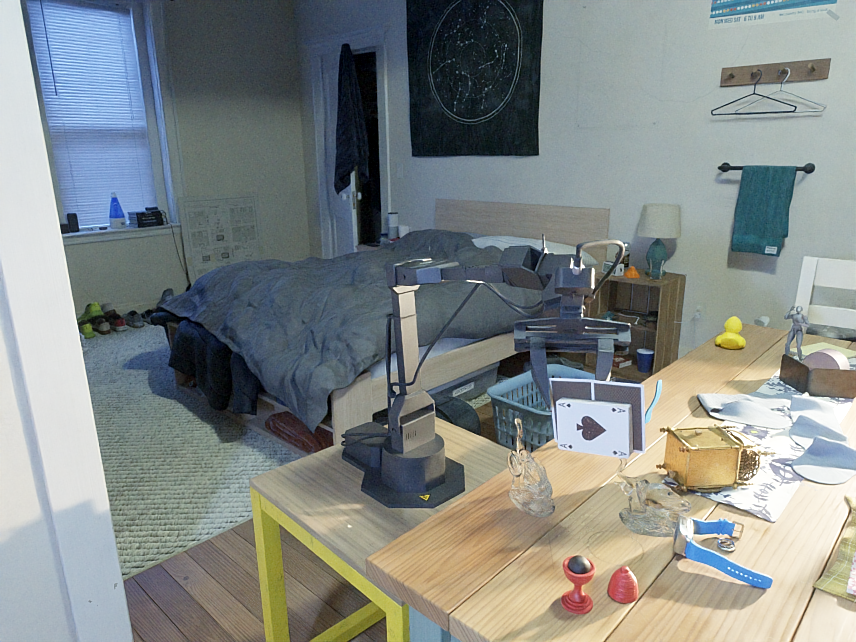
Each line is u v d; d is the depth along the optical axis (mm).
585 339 795
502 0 3880
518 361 3717
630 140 3529
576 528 854
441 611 707
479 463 1288
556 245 3531
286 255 5725
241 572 1879
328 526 1077
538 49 3779
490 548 813
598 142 3664
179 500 2263
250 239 5387
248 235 5365
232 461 2549
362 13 4770
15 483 1296
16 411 1273
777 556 791
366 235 6409
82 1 4252
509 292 3040
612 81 3528
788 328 3167
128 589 1811
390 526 1075
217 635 1635
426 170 4656
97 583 1445
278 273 3157
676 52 3259
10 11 1130
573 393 764
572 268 739
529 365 3495
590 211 3737
